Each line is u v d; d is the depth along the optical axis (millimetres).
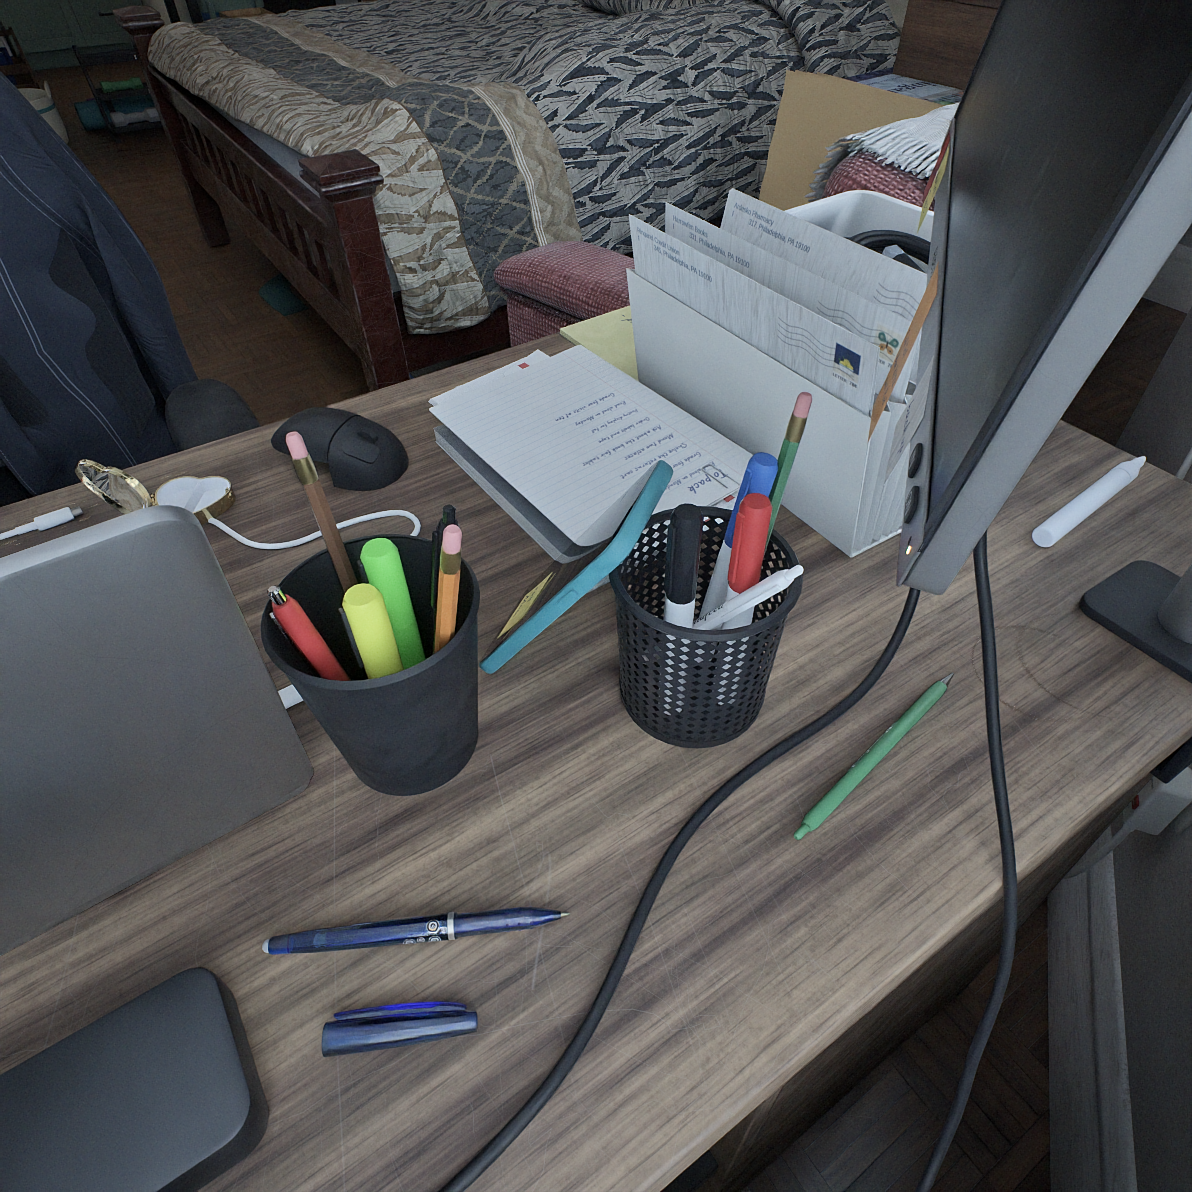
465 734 392
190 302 2497
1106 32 220
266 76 1902
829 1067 592
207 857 381
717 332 526
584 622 486
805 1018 328
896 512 521
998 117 350
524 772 412
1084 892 1010
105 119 3671
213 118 2026
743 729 422
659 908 360
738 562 360
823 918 356
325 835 388
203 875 375
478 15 2437
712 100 1802
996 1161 912
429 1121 304
